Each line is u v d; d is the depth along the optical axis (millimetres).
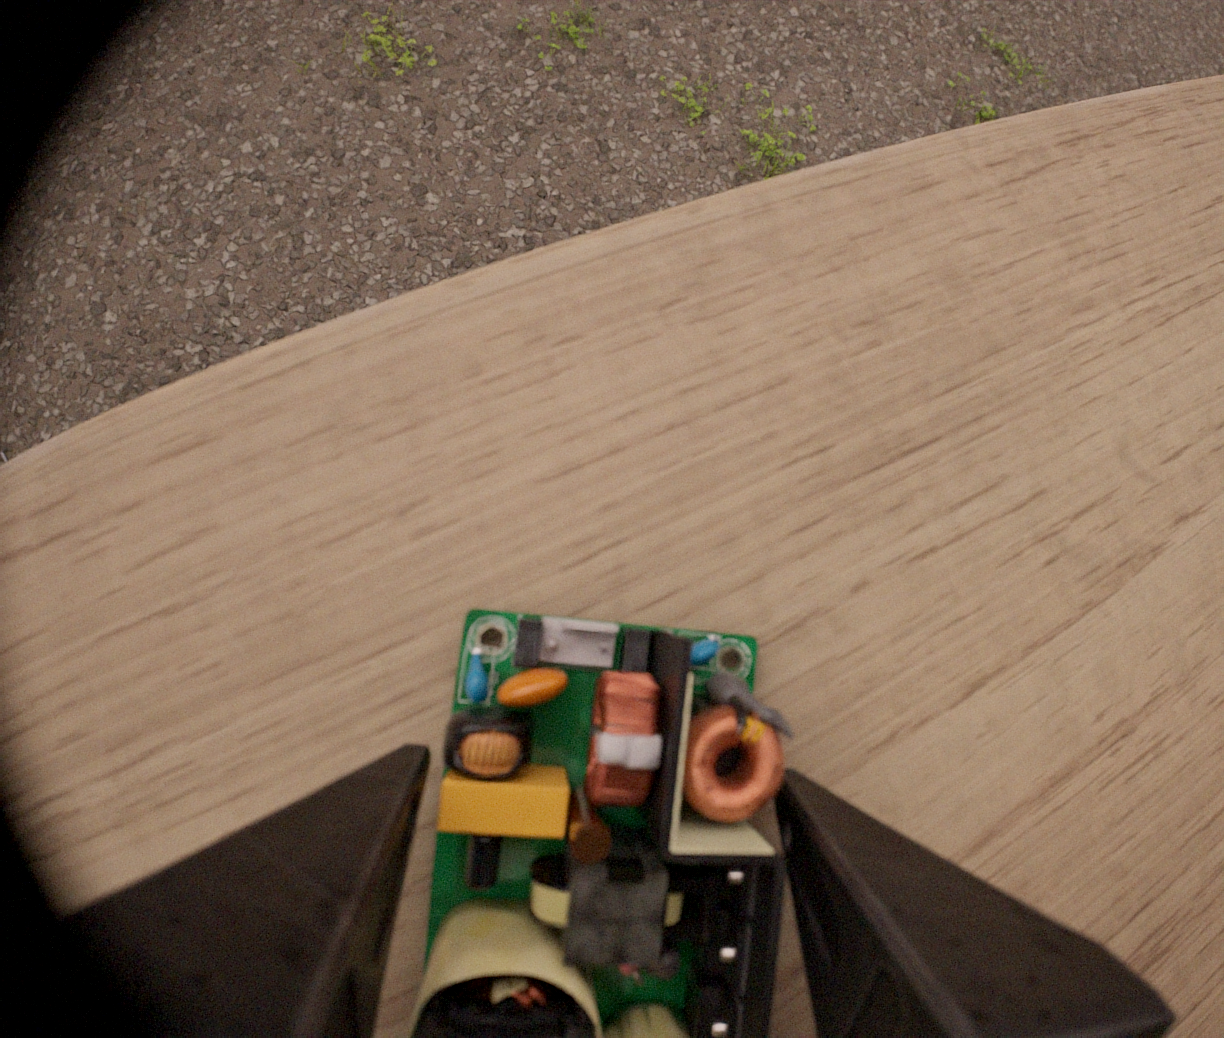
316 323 848
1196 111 185
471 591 115
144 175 803
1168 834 148
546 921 89
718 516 129
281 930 55
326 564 110
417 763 94
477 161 931
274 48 868
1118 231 167
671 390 129
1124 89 1315
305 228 857
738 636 123
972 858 134
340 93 889
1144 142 175
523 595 118
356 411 114
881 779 131
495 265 124
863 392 140
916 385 144
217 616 104
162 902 54
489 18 962
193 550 104
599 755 90
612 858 91
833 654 131
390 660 110
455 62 939
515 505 119
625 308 129
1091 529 152
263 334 828
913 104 1150
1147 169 174
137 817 96
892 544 138
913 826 131
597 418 125
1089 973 67
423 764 95
